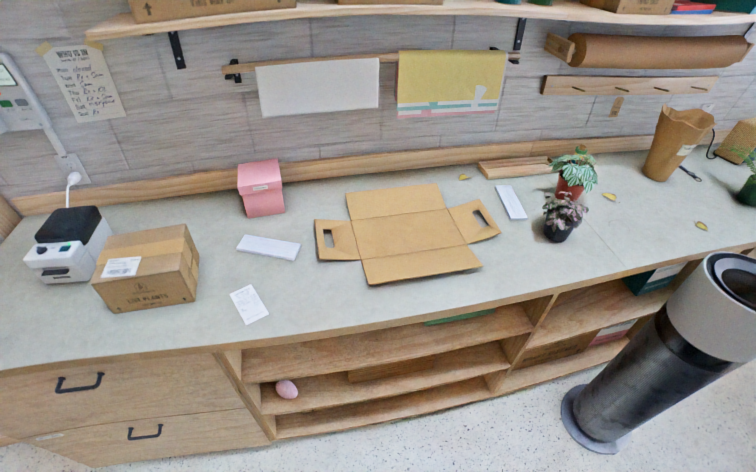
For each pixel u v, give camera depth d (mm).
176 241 837
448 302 866
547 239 1030
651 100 1314
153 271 766
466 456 1359
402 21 970
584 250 996
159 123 1012
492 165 1310
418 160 1270
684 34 1146
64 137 966
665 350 979
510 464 1328
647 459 1318
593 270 939
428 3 779
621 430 1240
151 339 767
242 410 1046
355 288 896
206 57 925
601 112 1308
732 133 1370
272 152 1160
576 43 1003
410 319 848
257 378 975
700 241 1025
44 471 1266
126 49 860
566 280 914
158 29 684
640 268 955
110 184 1100
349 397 1193
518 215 1096
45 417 880
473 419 1477
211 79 967
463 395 1462
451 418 1483
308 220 1081
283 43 947
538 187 1223
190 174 1136
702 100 1367
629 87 1229
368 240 1018
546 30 1055
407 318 843
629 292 1371
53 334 759
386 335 1091
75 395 835
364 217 1088
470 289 896
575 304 1335
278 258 966
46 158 992
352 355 1039
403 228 1056
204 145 1092
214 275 916
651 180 1279
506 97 1193
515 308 1162
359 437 1423
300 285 900
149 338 769
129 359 753
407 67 916
